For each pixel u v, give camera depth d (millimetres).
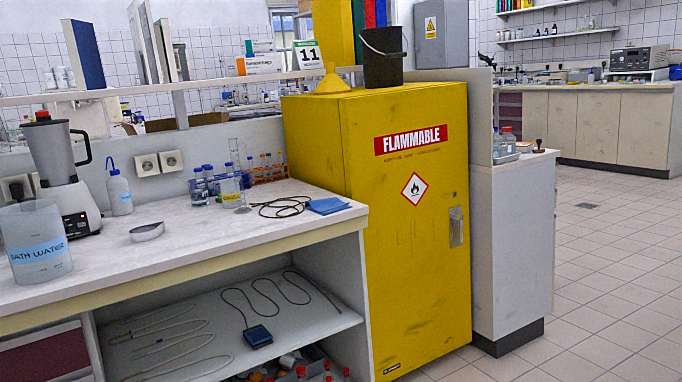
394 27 1933
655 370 2016
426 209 1918
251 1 7196
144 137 1844
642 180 4621
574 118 5182
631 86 4590
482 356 2196
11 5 5767
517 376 2044
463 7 3901
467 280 2119
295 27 5681
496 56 6773
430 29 3983
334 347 2023
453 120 1906
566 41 5843
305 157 1983
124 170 1829
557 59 5989
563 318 2441
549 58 6079
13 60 5859
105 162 1790
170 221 1608
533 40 6223
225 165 1912
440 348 2107
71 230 1486
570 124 5236
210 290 2070
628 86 4613
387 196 1804
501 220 2013
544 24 6046
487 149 1928
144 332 1779
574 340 2256
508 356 2180
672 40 4892
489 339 2179
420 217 1909
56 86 4314
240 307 1895
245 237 1384
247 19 7212
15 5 5786
